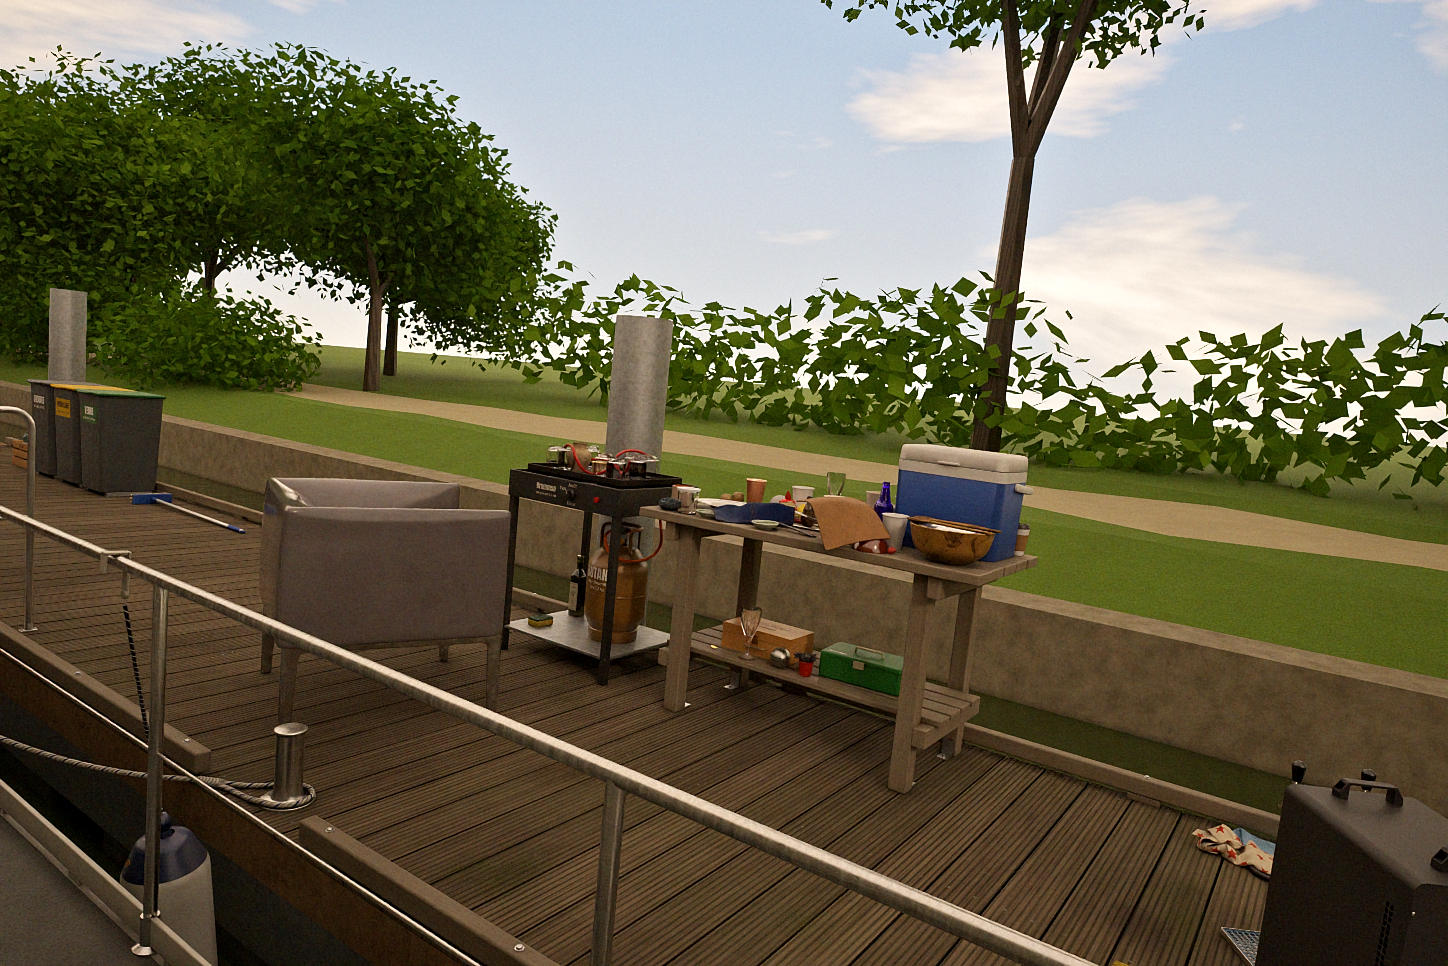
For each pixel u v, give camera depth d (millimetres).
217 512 6363
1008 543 2984
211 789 1625
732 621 3446
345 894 2078
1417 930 1617
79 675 2943
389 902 2023
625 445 4316
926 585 2786
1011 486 2910
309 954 2173
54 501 6174
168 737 2560
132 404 6561
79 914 1874
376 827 2337
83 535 5260
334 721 2979
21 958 1728
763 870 2316
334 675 3400
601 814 2527
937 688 3184
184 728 2812
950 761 3163
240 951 2422
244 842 2332
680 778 2809
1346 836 1802
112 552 1812
